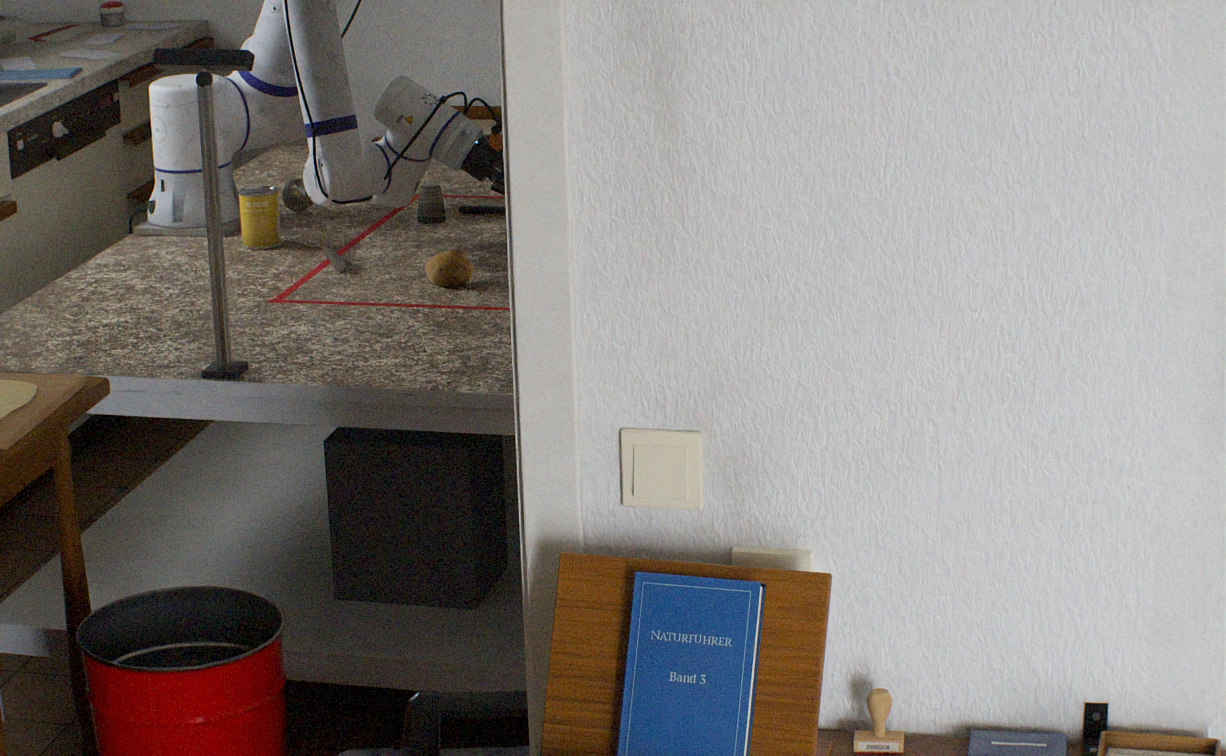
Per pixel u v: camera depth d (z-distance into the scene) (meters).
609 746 2.358
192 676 3.424
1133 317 2.290
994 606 2.410
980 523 2.387
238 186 5.283
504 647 4.054
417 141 4.581
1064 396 2.329
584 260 2.397
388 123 4.590
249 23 6.208
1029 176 2.272
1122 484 2.342
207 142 3.853
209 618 3.712
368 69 6.174
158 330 4.230
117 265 4.671
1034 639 2.411
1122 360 2.305
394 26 6.124
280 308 4.336
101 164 5.676
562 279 2.393
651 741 2.319
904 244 2.320
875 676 2.461
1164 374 2.300
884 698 2.396
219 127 4.858
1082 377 2.319
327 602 4.260
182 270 4.616
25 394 3.708
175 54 3.821
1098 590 2.380
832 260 2.340
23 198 5.277
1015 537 2.383
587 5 2.318
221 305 3.928
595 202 2.376
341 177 4.541
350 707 4.395
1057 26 2.223
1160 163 2.240
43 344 4.173
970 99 2.263
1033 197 2.277
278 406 3.936
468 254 4.652
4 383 3.767
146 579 4.382
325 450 4.186
